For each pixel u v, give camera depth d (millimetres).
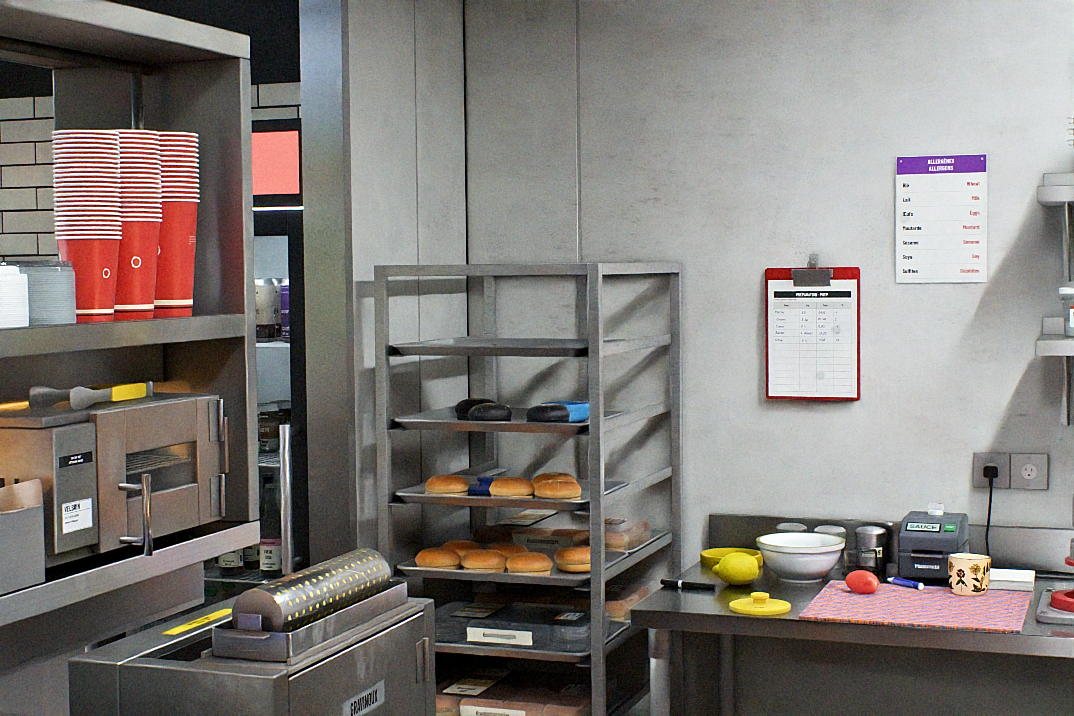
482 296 4234
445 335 4114
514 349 3495
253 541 2418
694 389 4052
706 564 3864
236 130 2379
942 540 3642
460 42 4188
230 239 2393
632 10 4052
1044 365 3760
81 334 2018
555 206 4151
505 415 3563
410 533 3926
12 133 4711
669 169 4042
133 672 1941
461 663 4233
